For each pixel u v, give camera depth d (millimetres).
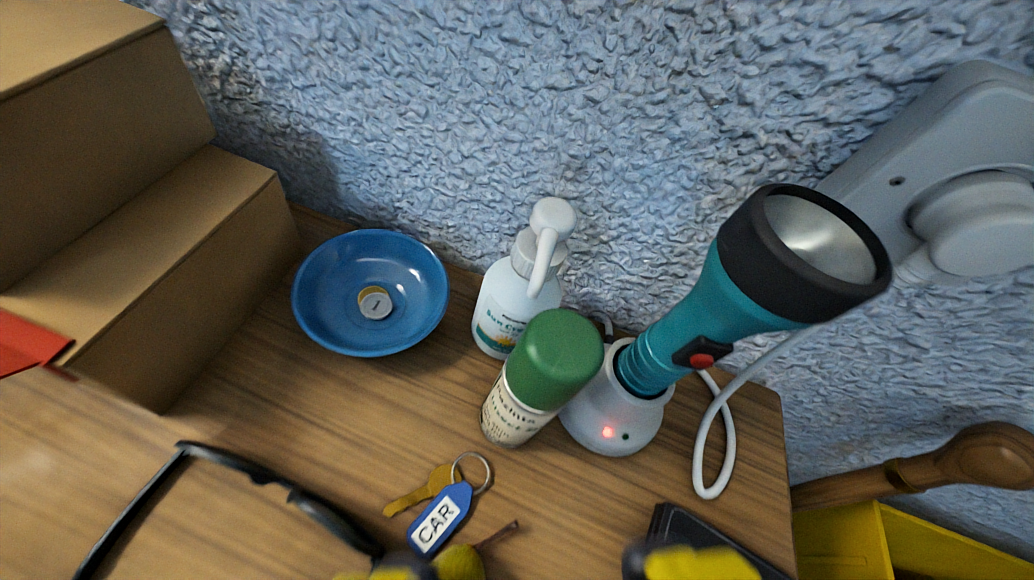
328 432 273
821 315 149
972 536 483
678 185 252
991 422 301
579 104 233
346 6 233
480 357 324
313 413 278
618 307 365
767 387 386
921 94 175
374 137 303
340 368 298
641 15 190
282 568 230
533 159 271
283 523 241
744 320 169
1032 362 267
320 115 303
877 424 373
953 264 173
